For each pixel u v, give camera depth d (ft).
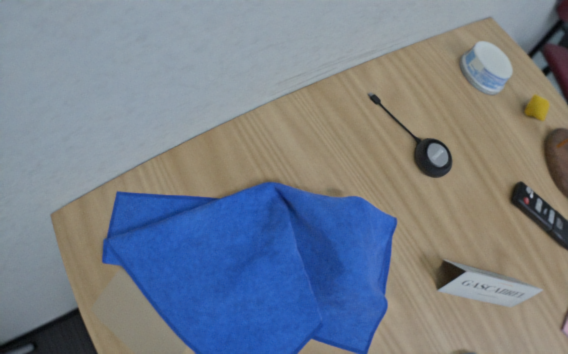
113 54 0.721
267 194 1.185
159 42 0.784
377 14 1.231
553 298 1.113
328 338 1.026
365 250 1.038
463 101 1.526
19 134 0.707
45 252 1.369
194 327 1.000
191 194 1.212
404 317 1.075
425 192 1.292
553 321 1.065
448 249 1.195
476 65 1.502
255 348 0.995
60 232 1.092
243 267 1.081
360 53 1.473
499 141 1.445
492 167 1.375
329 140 1.356
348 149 1.345
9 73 0.543
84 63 0.683
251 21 0.912
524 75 1.699
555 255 1.205
